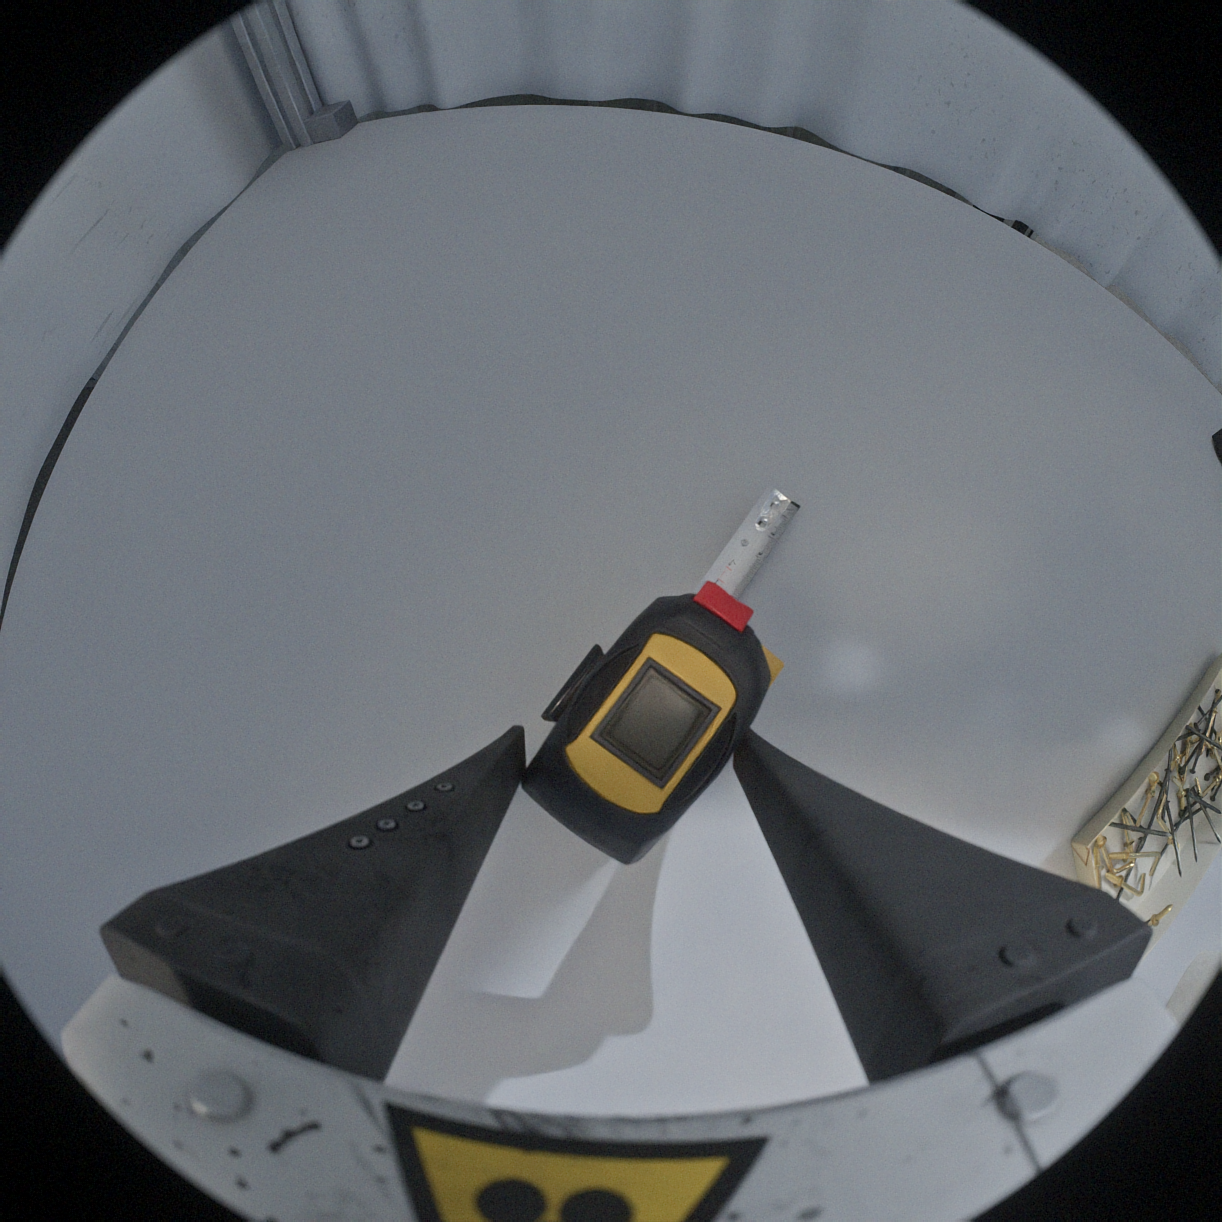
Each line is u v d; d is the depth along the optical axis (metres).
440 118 0.334
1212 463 0.242
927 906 0.055
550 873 0.191
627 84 0.318
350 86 0.309
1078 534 0.222
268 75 0.237
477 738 0.204
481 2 0.225
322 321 0.261
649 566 0.219
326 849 0.074
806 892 0.084
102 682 0.209
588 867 0.191
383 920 0.060
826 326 0.252
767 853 0.191
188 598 0.220
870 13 0.165
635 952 0.182
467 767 0.121
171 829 0.191
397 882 0.068
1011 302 0.268
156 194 0.242
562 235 0.272
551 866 0.191
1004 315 0.263
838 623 0.213
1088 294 0.282
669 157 0.299
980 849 0.066
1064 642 0.208
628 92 0.328
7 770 0.192
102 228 0.202
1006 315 0.263
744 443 0.233
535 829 0.195
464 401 0.241
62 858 0.181
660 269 0.263
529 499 0.228
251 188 0.327
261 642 0.214
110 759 0.199
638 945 0.183
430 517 0.226
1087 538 0.222
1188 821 0.174
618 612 0.215
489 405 0.240
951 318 0.259
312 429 0.241
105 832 0.188
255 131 0.307
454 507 0.227
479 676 0.210
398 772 0.200
